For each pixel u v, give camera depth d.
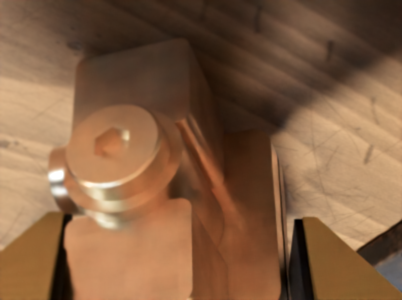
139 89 0.226
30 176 0.276
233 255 0.231
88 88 0.230
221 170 0.241
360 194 0.295
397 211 0.304
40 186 0.281
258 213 0.235
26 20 0.223
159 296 0.196
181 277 0.197
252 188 0.239
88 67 0.233
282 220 0.241
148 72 0.227
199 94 0.231
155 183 0.206
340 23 0.230
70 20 0.224
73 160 0.206
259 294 0.224
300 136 0.268
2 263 0.199
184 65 0.226
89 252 0.206
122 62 0.231
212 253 0.217
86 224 0.210
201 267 0.205
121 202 0.205
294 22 0.229
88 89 0.230
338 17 0.228
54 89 0.244
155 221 0.206
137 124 0.207
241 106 0.255
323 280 0.204
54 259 0.202
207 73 0.243
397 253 0.306
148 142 0.204
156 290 0.197
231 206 0.238
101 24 0.225
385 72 0.246
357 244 0.321
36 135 0.260
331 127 0.265
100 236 0.207
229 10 0.224
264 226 0.233
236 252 0.231
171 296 0.196
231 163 0.244
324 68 0.244
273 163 0.243
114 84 0.228
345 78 0.247
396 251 0.307
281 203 0.244
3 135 0.259
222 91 0.249
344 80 0.248
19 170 0.273
